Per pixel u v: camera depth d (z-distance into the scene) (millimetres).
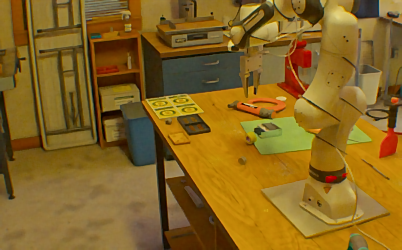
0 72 3177
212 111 2561
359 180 1897
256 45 1889
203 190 1858
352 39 1481
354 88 1640
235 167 2017
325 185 1653
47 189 3633
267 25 1863
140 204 3457
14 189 3622
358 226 1619
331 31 1483
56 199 3506
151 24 4283
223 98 2727
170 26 3840
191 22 3978
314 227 1609
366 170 1967
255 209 1735
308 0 1473
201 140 2252
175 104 2637
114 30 4176
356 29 1483
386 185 1854
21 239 3042
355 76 4564
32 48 3934
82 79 4171
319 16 1481
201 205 2549
